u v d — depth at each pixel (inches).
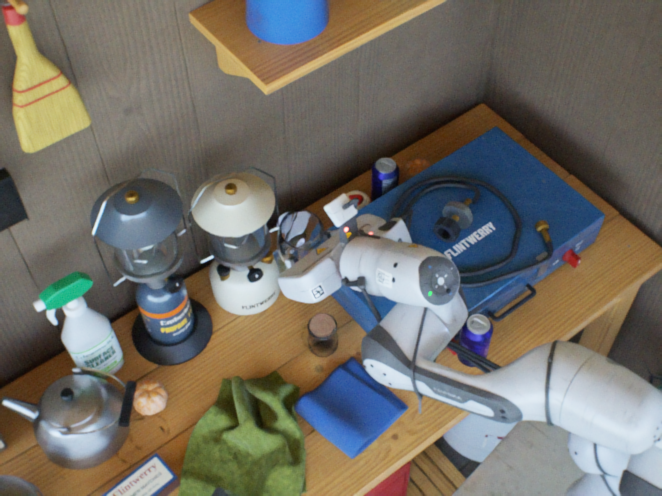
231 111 66.01
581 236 73.45
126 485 62.84
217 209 64.10
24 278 63.73
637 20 67.29
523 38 78.92
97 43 54.18
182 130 64.01
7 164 55.93
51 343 70.61
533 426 73.61
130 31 55.17
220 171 69.83
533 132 84.73
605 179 79.76
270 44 55.20
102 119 58.48
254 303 71.52
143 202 58.46
